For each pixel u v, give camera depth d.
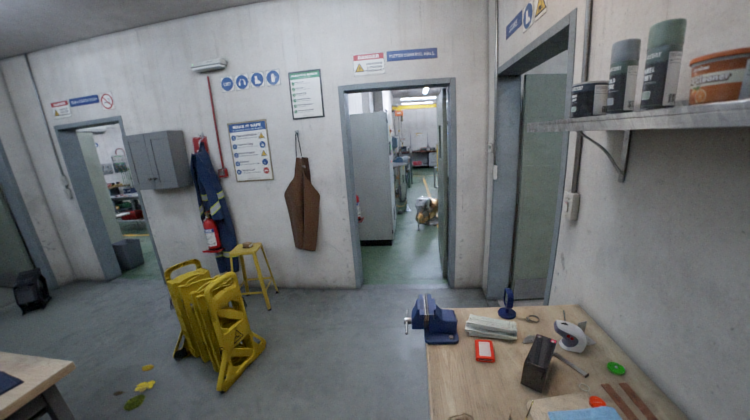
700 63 0.422
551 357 0.777
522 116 2.447
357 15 2.343
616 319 0.911
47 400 0.886
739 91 0.386
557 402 0.715
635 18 0.763
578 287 1.152
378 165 3.999
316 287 3.166
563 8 1.142
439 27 2.309
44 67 2.743
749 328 0.503
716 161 0.567
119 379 1.889
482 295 2.811
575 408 0.691
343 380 1.878
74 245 3.410
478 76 2.391
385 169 4.006
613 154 0.913
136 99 2.749
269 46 2.484
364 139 3.915
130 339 2.339
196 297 1.740
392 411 1.623
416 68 2.426
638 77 0.776
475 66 2.370
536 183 2.320
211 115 2.723
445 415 0.719
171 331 2.451
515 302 2.638
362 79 2.497
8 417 0.784
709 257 0.590
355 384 1.840
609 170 0.938
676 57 0.515
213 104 2.689
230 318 1.869
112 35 2.578
